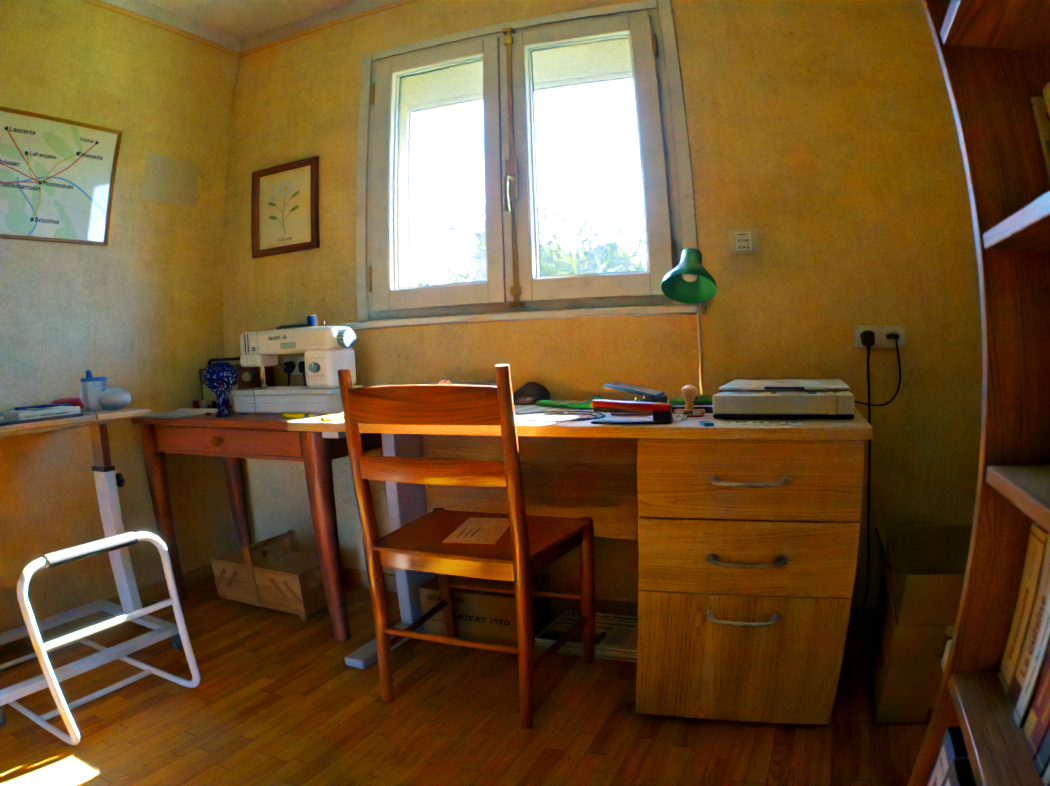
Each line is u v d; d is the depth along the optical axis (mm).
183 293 2195
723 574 1244
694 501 1249
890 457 1680
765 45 1646
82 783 920
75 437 1777
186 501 2211
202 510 2282
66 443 1743
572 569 2021
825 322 1704
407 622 1863
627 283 1855
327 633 1857
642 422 1284
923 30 1476
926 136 1537
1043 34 485
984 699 568
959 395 1599
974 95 571
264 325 2318
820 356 1719
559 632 1797
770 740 1206
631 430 1255
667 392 1869
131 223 1939
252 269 2316
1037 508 452
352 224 2151
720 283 1787
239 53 2266
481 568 1354
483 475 1289
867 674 1447
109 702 1282
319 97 2155
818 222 1677
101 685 1362
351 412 1364
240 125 2291
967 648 637
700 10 1690
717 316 1800
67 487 1738
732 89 1700
